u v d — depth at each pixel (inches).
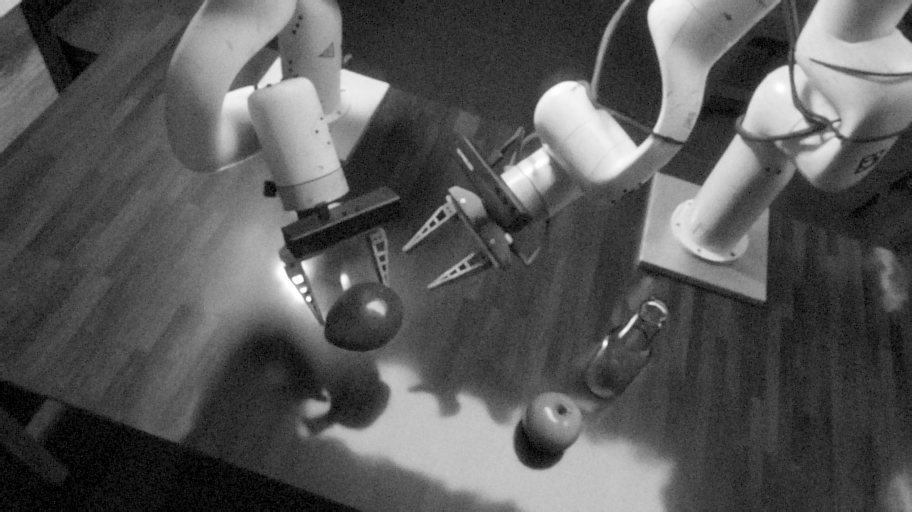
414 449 33.23
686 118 26.19
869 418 37.96
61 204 38.32
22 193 38.37
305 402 33.79
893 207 90.48
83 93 43.31
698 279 41.06
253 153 30.08
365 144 44.30
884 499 35.29
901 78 27.79
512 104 91.14
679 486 34.10
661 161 27.25
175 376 33.59
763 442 36.17
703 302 40.93
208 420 32.58
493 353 36.89
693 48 25.16
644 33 104.86
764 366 38.94
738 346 39.47
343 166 42.78
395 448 33.13
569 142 28.32
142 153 41.23
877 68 28.23
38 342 33.55
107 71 44.71
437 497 32.07
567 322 38.71
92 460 57.76
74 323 34.39
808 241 45.09
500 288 39.38
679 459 34.93
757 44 96.38
